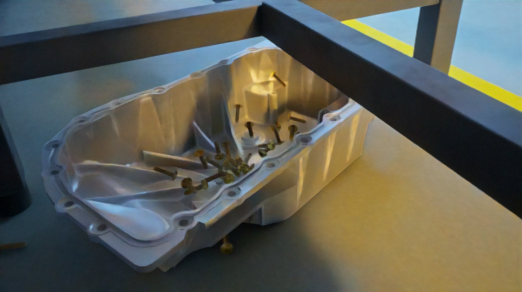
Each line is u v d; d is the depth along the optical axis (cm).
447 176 58.6
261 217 49.8
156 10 125.2
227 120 66.2
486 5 119.4
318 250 48.5
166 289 44.8
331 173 56.8
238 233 51.1
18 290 45.3
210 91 64.4
